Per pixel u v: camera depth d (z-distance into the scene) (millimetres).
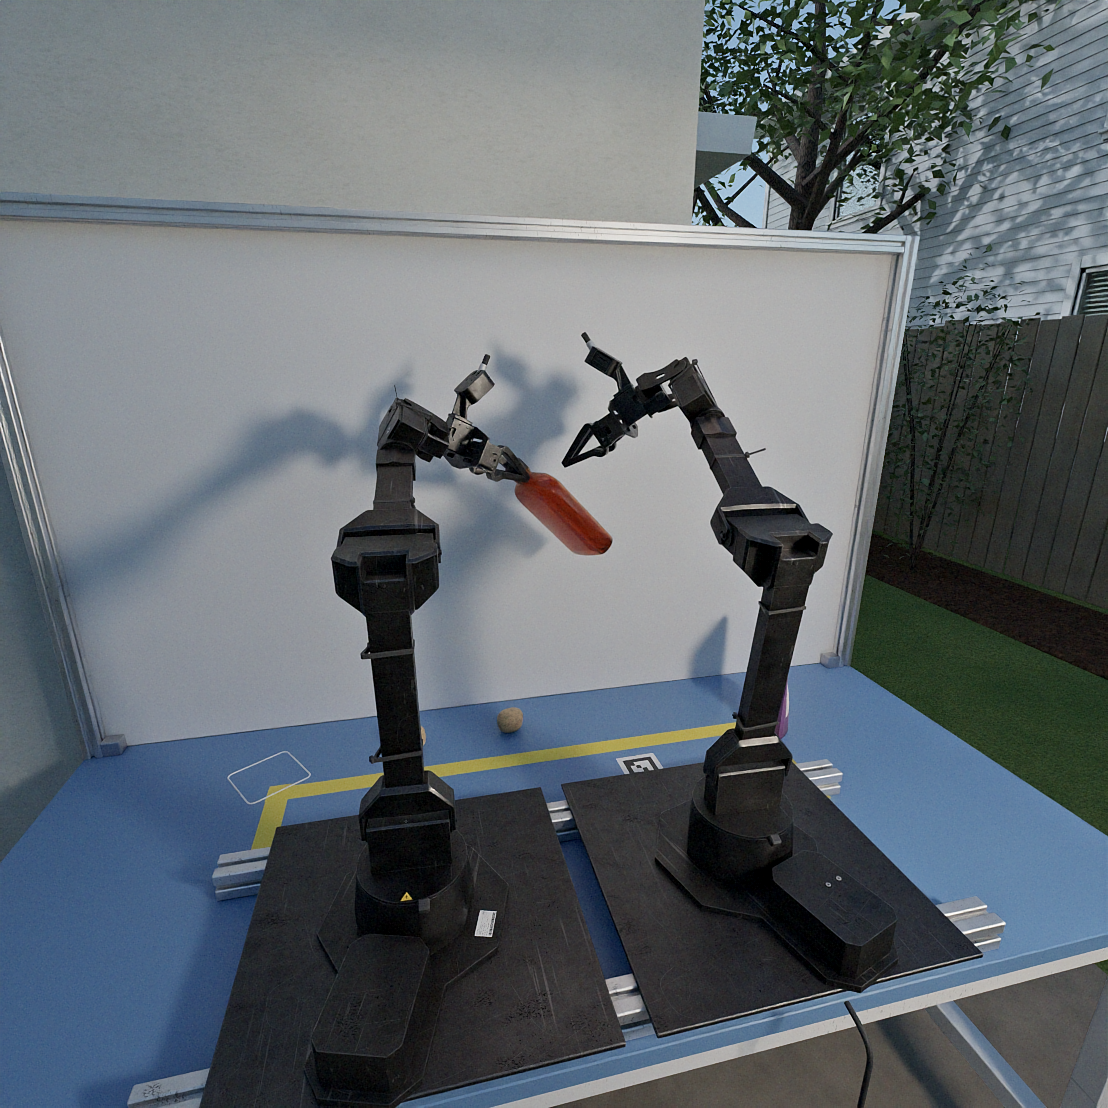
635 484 1183
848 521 1316
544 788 995
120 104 887
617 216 1084
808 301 1151
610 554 1214
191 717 1124
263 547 1064
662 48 1023
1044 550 4150
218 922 756
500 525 1147
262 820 927
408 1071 544
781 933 675
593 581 1224
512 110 1000
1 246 865
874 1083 1229
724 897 721
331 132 953
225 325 953
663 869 770
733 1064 1264
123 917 764
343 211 918
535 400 1093
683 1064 647
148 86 888
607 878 760
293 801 968
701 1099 1204
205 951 718
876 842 878
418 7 932
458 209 1024
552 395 1097
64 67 861
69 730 1130
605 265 1052
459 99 979
